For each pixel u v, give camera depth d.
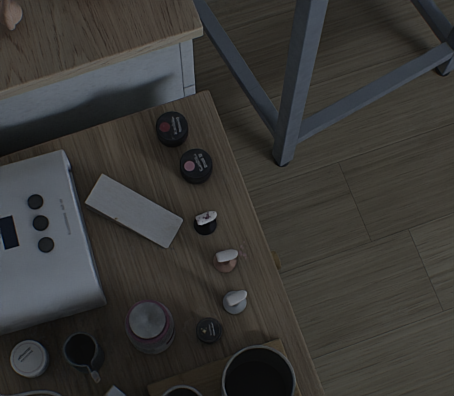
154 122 1.235
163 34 1.163
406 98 2.076
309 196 2.005
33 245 1.093
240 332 1.152
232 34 2.119
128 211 1.183
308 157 2.031
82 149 1.223
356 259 1.964
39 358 1.113
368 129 2.052
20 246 1.092
